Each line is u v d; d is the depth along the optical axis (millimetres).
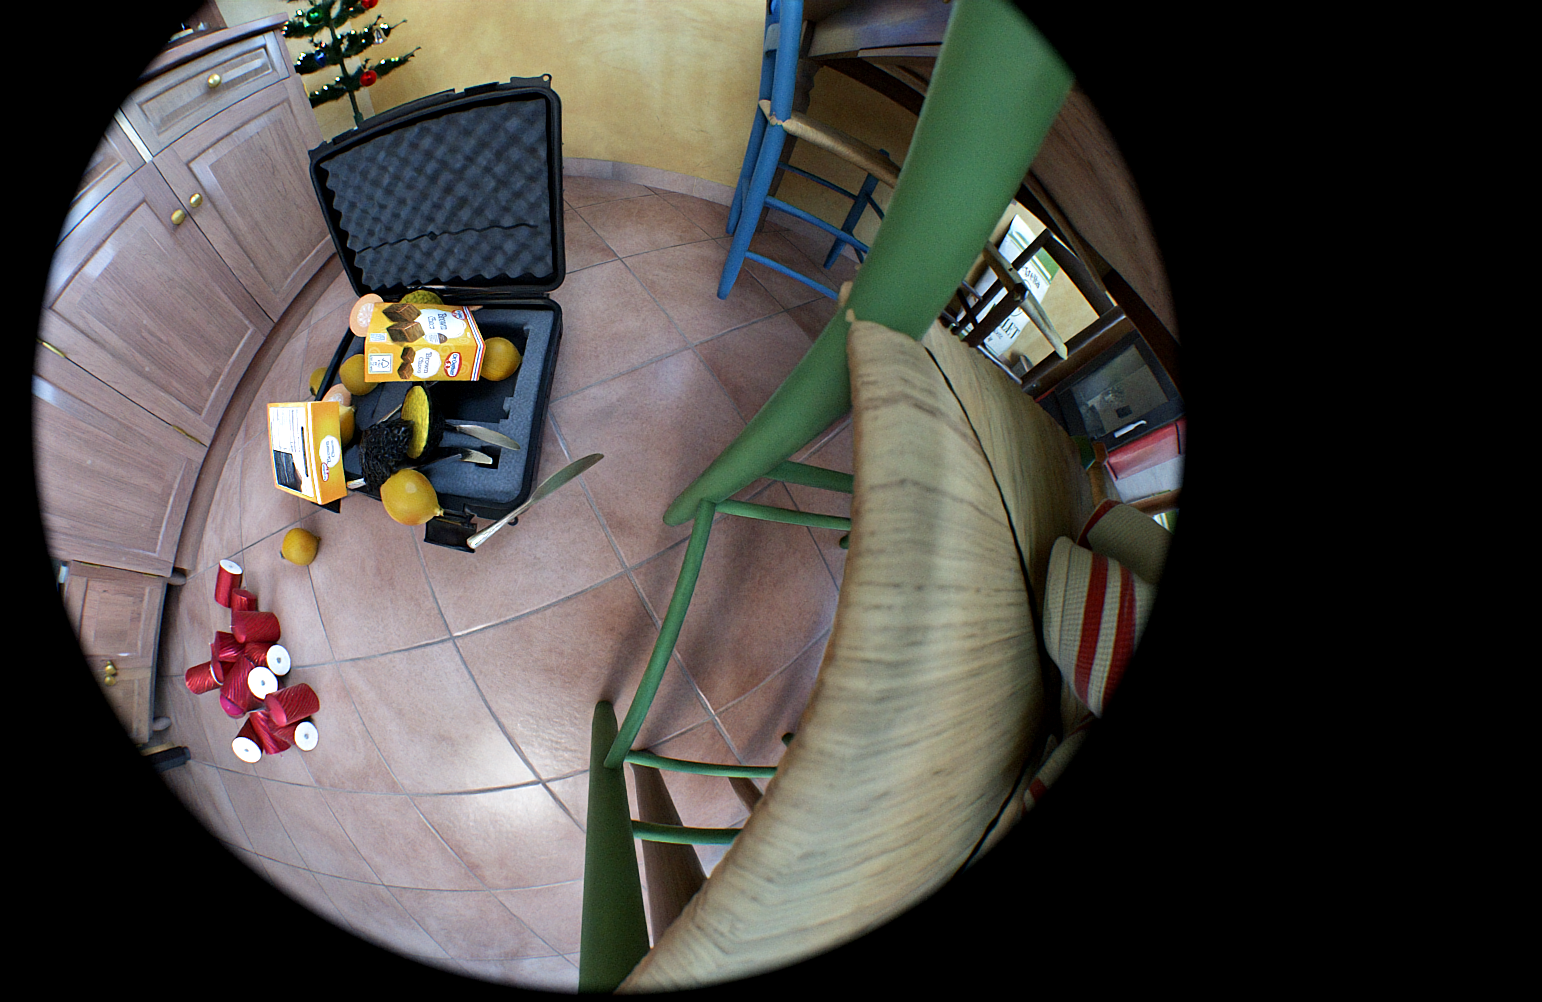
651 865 76
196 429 328
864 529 60
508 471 447
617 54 536
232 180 224
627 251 770
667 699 356
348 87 357
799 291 746
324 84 408
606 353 622
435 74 604
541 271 556
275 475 345
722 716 335
